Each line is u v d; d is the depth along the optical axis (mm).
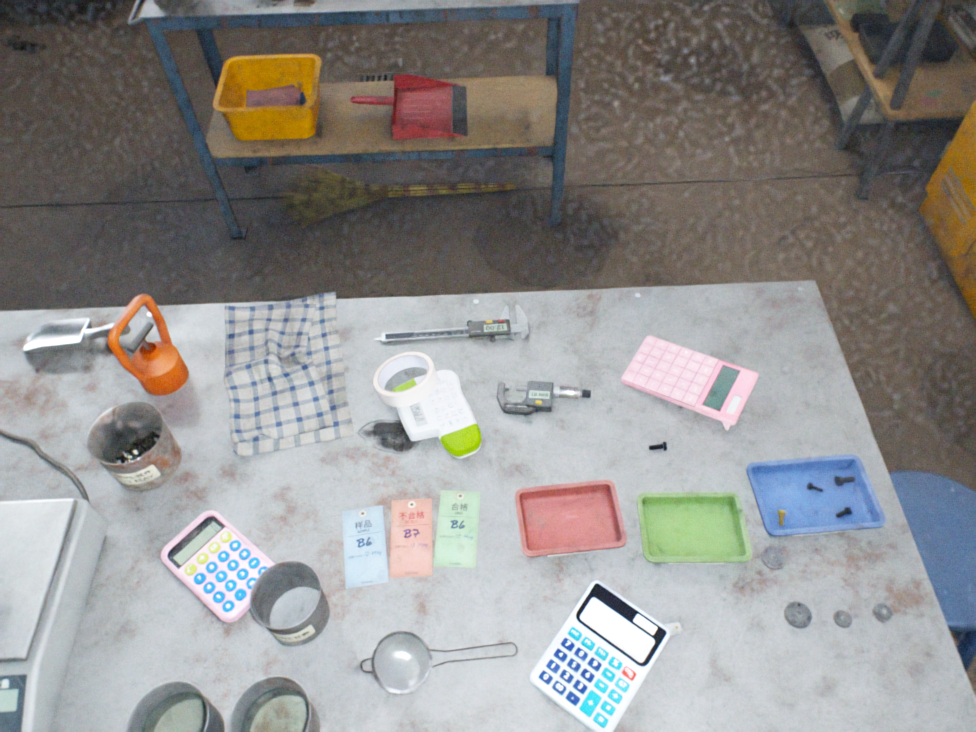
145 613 995
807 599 989
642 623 944
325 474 1106
